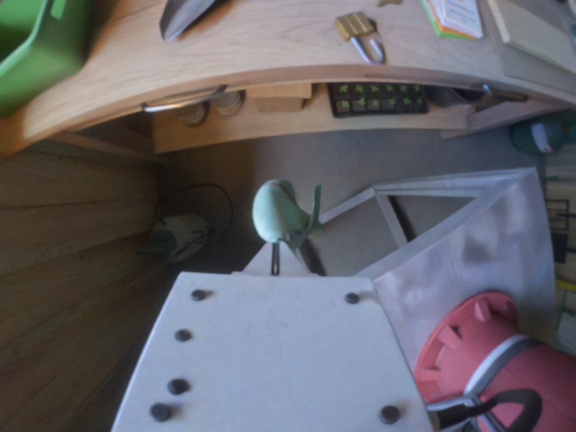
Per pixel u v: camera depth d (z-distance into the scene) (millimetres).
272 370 71
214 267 1193
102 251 688
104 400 508
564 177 916
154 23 269
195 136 896
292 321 91
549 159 1159
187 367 68
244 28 277
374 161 1174
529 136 1010
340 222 1195
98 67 271
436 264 299
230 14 274
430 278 300
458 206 1210
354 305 100
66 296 492
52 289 446
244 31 277
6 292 298
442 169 1189
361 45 284
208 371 68
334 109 901
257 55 281
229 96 779
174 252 623
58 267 482
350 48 284
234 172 1158
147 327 879
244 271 138
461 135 1027
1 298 281
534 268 309
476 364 237
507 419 153
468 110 920
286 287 109
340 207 1048
